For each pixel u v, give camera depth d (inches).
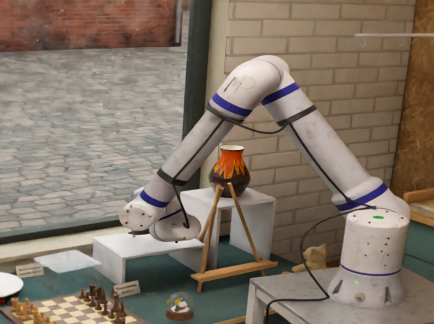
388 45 134.69
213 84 120.58
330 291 86.94
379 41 133.30
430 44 134.30
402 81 139.60
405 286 90.61
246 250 120.39
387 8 131.96
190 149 87.91
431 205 112.03
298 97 89.04
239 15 115.85
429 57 134.93
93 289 100.79
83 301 99.16
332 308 83.99
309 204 136.42
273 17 119.40
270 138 126.75
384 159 143.30
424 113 137.78
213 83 120.54
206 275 103.74
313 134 89.12
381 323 80.68
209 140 87.23
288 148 129.54
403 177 143.79
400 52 137.02
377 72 135.42
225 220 126.97
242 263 115.62
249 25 117.44
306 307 84.03
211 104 85.87
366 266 83.50
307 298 86.37
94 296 100.06
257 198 113.39
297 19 122.13
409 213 92.95
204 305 100.70
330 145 89.39
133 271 110.81
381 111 139.03
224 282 108.38
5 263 107.60
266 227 115.83
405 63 138.48
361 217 84.48
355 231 83.25
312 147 89.52
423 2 133.88
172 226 96.15
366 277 83.88
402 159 143.34
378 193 89.57
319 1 123.32
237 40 117.05
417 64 137.22
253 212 117.66
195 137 87.44
